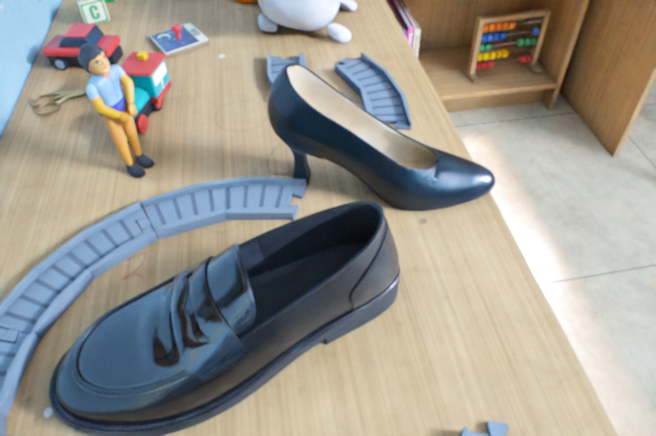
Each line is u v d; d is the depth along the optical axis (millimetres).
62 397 366
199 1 862
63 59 711
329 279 379
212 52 745
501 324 432
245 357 367
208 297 368
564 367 404
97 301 456
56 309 438
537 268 1213
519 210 1341
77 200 544
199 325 362
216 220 514
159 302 386
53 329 437
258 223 516
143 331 373
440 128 613
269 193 537
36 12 777
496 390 393
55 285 463
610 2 1385
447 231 503
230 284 367
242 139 607
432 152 550
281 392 396
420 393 393
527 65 1629
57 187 558
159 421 370
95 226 501
